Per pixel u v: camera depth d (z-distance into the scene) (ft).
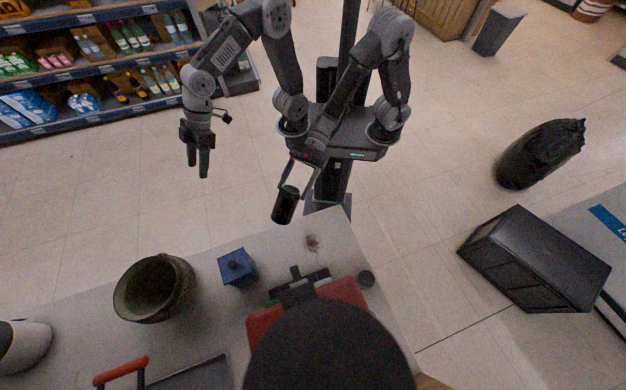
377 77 10.055
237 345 2.540
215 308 2.734
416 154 7.752
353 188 7.059
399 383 0.802
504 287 5.354
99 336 2.593
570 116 8.678
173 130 8.424
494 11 9.746
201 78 1.683
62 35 7.292
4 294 5.542
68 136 8.299
